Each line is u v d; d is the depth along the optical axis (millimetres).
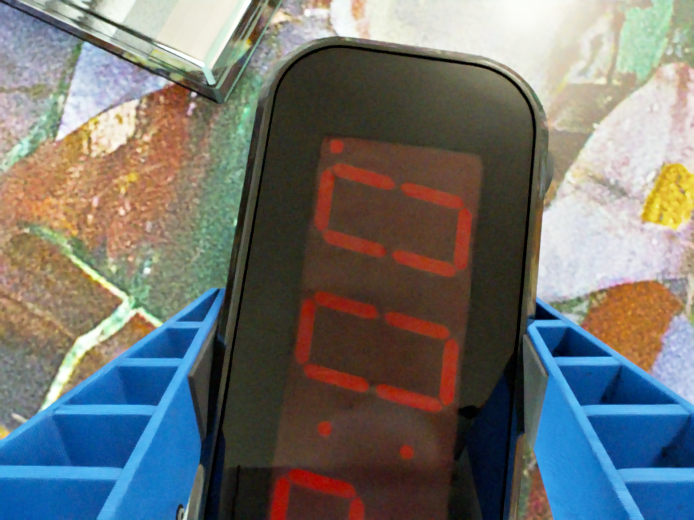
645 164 155
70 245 147
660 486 70
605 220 152
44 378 141
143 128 152
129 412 84
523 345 103
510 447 101
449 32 160
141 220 148
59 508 75
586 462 76
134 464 73
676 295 149
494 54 159
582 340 102
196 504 98
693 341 147
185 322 109
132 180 150
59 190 149
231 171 151
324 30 159
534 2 162
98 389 93
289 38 158
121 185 150
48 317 144
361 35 159
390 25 159
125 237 148
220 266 147
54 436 85
